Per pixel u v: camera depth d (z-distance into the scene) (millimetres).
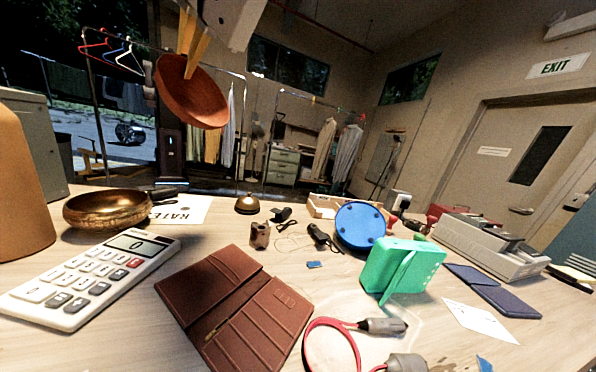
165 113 2009
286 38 3188
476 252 524
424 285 348
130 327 198
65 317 182
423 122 2485
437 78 2358
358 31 3077
